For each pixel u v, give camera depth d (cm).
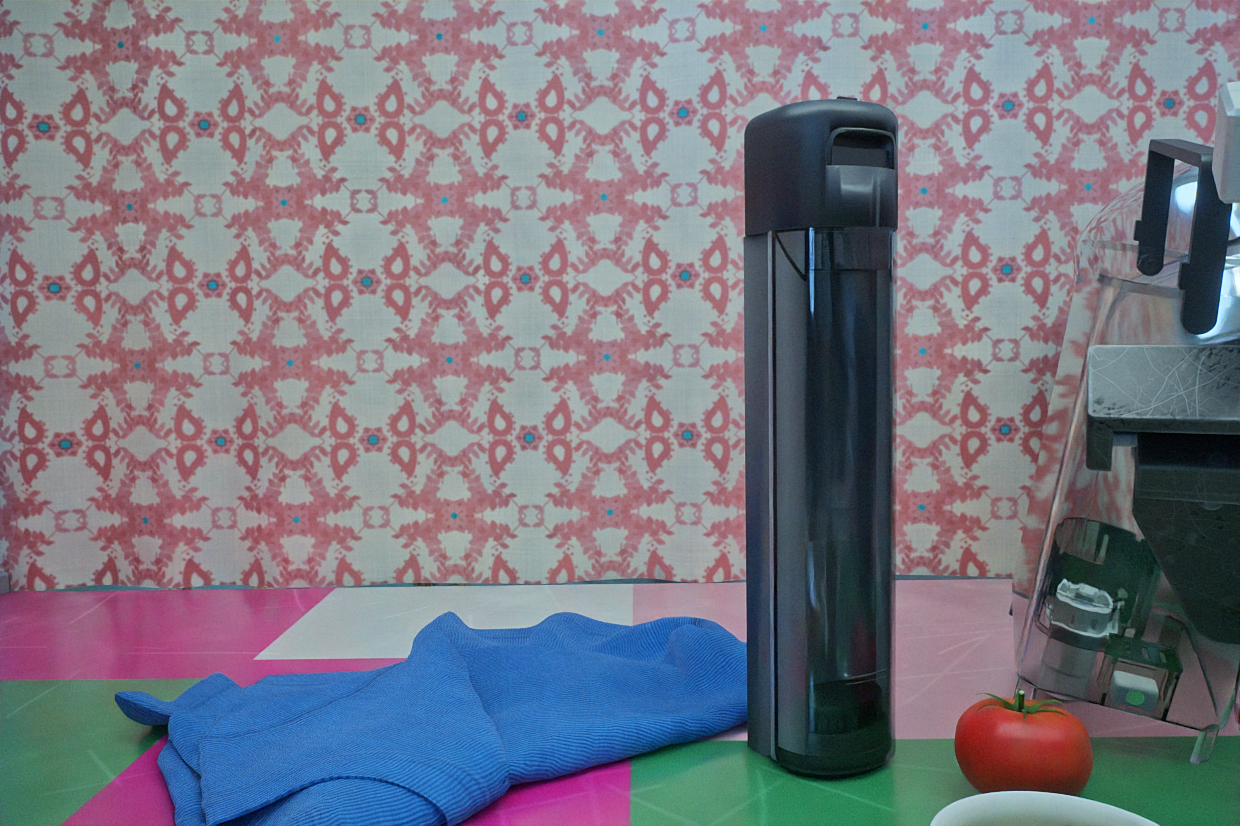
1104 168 86.3
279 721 54.9
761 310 50.6
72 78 87.7
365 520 89.5
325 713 55.6
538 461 88.4
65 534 90.5
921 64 86.3
